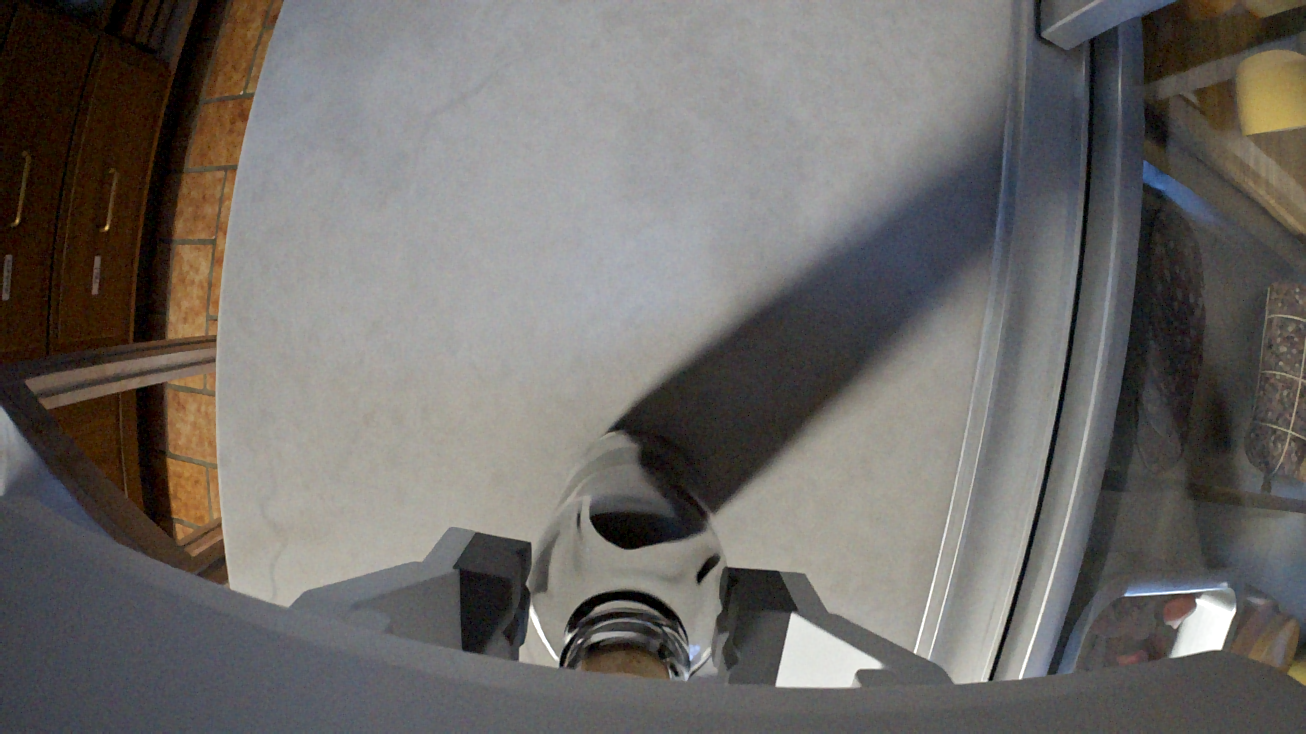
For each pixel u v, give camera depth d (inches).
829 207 6.37
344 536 5.86
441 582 2.75
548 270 5.89
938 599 7.40
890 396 6.92
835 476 6.95
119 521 9.21
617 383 6.26
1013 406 7.21
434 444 5.94
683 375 6.39
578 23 5.41
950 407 7.11
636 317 6.18
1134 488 11.40
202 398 32.74
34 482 7.16
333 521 5.80
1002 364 7.07
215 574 11.24
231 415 5.24
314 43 4.65
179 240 29.74
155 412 31.41
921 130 6.41
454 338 5.80
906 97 6.30
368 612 2.15
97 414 22.47
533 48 5.36
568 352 6.10
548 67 5.45
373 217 5.33
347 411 5.64
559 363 6.10
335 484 5.74
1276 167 10.84
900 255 6.63
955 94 6.40
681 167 5.98
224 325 5.03
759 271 6.35
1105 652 10.45
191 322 31.38
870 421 6.92
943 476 7.26
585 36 5.46
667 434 6.47
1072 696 2.08
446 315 5.73
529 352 6.01
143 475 30.87
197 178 29.17
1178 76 9.69
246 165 4.73
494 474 6.15
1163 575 8.90
